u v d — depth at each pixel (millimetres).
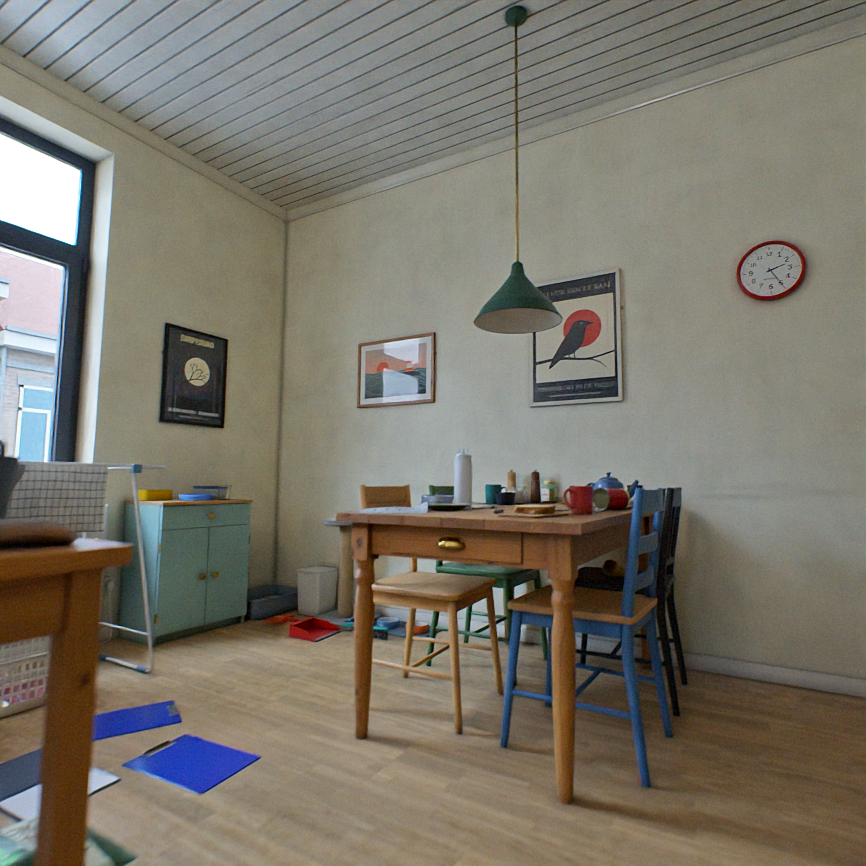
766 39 2497
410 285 3535
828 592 2290
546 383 2995
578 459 2878
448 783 1545
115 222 3044
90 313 3032
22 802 1425
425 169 3520
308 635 2924
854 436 2290
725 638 2466
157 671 2430
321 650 2754
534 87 2815
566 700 1464
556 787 1529
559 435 2942
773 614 2382
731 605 2465
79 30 2478
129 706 2051
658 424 2691
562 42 2526
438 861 1226
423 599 1983
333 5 2339
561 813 1408
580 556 1644
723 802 1462
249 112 3031
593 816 1397
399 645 2850
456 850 1263
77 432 2994
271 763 1646
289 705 2074
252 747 1744
